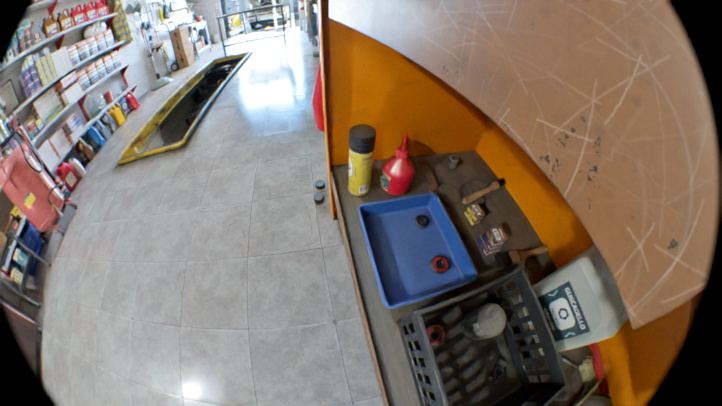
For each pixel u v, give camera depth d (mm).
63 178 805
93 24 808
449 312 394
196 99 2842
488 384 265
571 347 205
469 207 558
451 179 683
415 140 708
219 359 480
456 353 328
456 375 294
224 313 597
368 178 586
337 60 466
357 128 505
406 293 434
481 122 698
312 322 610
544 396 150
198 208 903
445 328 370
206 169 1093
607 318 148
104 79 1298
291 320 610
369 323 393
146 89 2412
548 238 480
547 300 303
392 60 489
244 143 1254
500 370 277
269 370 484
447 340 351
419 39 81
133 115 1817
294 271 732
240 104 1654
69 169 880
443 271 453
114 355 339
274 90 1827
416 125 661
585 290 213
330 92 527
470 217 561
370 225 558
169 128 2293
